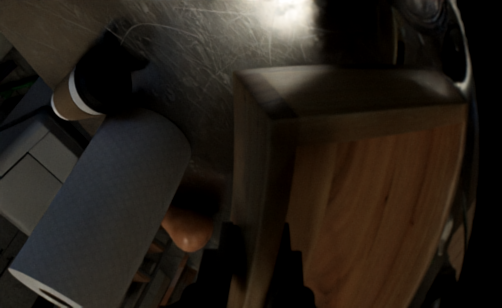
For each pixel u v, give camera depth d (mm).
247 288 123
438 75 86
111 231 366
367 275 155
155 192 397
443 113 67
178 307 115
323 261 158
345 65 118
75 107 404
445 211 82
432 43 132
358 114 84
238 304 138
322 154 133
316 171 137
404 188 125
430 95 76
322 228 149
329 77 110
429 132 106
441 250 170
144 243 386
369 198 135
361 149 126
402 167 121
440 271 861
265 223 108
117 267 359
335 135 89
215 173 455
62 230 372
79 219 374
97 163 411
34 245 378
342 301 168
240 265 139
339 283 162
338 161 132
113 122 446
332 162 133
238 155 140
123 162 402
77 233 365
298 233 153
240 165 137
